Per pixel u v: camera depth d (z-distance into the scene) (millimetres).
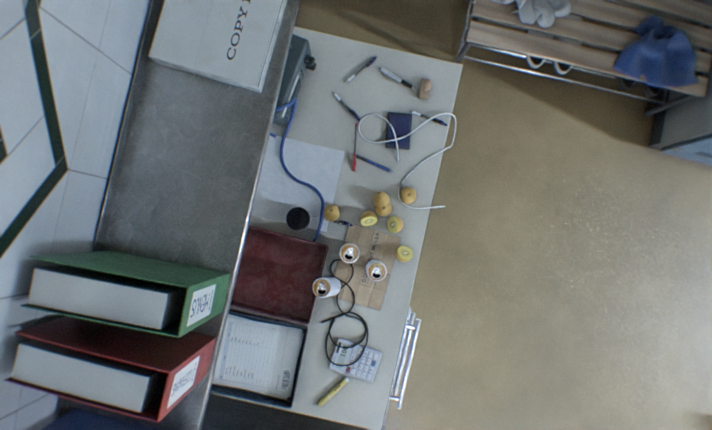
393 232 1907
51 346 917
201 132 1189
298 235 1935
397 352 1928
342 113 1943
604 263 2684
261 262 1929
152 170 1187
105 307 889
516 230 2686
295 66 1795
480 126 2695
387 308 1931
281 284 1928
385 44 2702
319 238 1935
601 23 2705
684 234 2687
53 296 889
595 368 2675
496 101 2698
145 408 916
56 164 948
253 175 1187
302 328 1925
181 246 1184
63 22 870
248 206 1186
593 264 2684
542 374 2674
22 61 791
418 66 1946
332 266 1933
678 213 2689
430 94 1944
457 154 2693
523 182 2691
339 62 1946
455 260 2683
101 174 1122
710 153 2394
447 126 1942
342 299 1927
